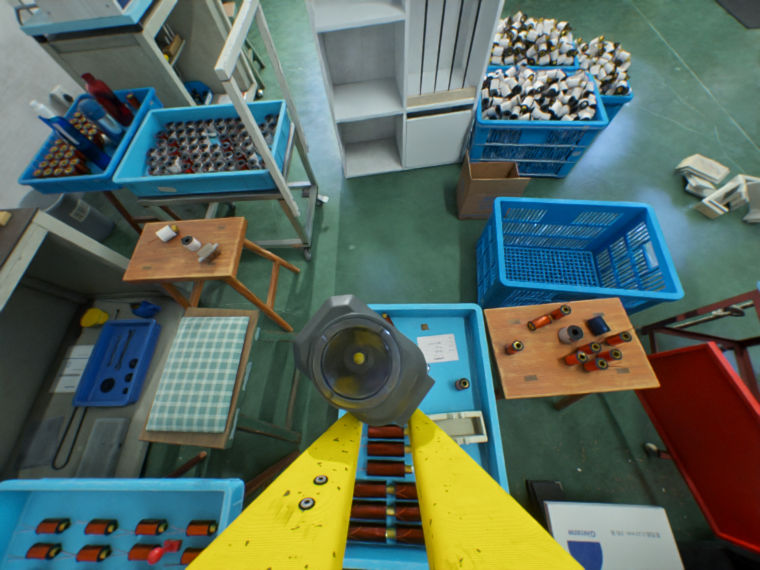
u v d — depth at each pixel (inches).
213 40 68.37
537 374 27.06
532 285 38.02
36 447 43.29
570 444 41.46
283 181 39.09
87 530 23.14
